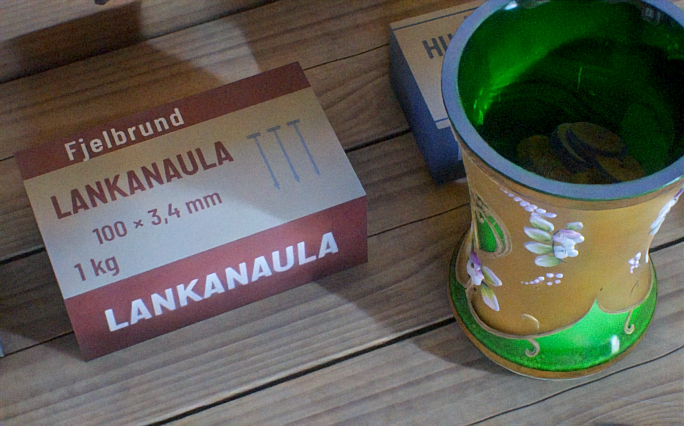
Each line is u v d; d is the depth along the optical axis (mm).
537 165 637
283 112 705
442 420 672
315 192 678
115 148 695
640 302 664
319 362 691
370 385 683
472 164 573
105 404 681
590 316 644
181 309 690
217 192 679
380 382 684
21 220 740
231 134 698
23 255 731
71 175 686
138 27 801
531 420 671
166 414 677
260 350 695
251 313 707
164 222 670
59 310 710
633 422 670
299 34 806
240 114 705
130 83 789
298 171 685
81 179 685
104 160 691
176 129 700
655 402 675
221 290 691
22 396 684
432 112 716
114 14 787
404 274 717
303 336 699
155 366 691
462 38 587
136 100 782
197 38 806
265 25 810
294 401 679
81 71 794
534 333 652
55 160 692
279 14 814
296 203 675
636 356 689
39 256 727
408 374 686
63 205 677
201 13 811
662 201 568
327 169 685
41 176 687
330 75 789
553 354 657
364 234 702
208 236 666
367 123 770
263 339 698
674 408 673
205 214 672
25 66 793
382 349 694
